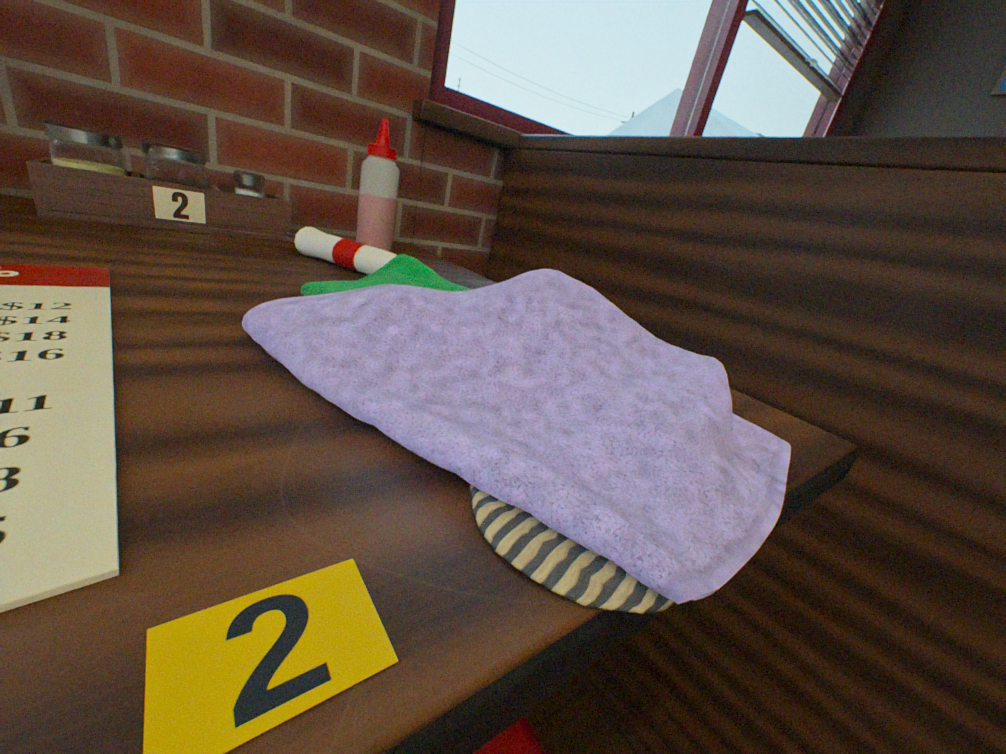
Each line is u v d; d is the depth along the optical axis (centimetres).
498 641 11.6
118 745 8.3
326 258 51.3
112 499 13.2
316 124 70.7
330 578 12.4
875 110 177.5
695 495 18.2
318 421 19.8
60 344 21.3
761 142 53.1
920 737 45.3
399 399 20.0
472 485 17.4
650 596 13.9
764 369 54.6
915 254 42.9
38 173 44.3
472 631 11.7
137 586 11.1
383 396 20.0
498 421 20.8
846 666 50.0
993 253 39.0
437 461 17.4
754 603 57.6
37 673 9.1
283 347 23.2
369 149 63.0
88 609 10.4
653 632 70.8
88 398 17.7
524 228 89.5
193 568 11.9
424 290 28.4
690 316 61.9
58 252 35.6
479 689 10.6
